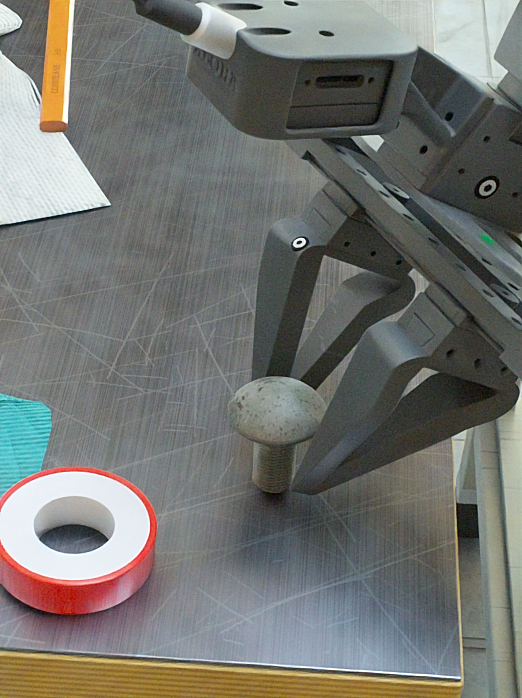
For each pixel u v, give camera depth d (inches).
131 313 22.05
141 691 17.44
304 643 17.25
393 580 18.07
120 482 18.24
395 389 16.55
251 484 19.29
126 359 21.20
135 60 28.23
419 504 19.11
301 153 18.94
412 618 17.61
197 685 17.28
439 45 97.43
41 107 26.24
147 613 17.52
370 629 17.45
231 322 21.97
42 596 17.20
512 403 17.59
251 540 18.51
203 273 22.91
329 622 17.51
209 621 17.45
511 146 16.27
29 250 23.22
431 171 16.00
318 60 13.91
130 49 28.57
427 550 18.48
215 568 18.12
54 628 17.29
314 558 18.31
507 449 54.58
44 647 17.06
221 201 24.51
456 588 18.01
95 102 26.92
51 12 29.12
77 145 25.73
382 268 18.75
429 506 19.09
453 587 18.01
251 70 13.96
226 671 17.05
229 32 14.03
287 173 25.26
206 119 26.59
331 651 17.17
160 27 29.33
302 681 17.09
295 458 18.90
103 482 18.23
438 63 15.68
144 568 17.61
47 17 29.49
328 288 22.72
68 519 18.36
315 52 13.94
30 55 28.23
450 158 16.03
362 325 19.15
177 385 20.79
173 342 21.54
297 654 17.12
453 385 17.69
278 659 17.05
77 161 25.26
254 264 23.14
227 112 14.47
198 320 21.97
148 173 25.10
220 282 22.74
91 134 26.03
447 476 19.54
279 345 18.62
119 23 29.41
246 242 23.61
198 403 20.51
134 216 24.07
